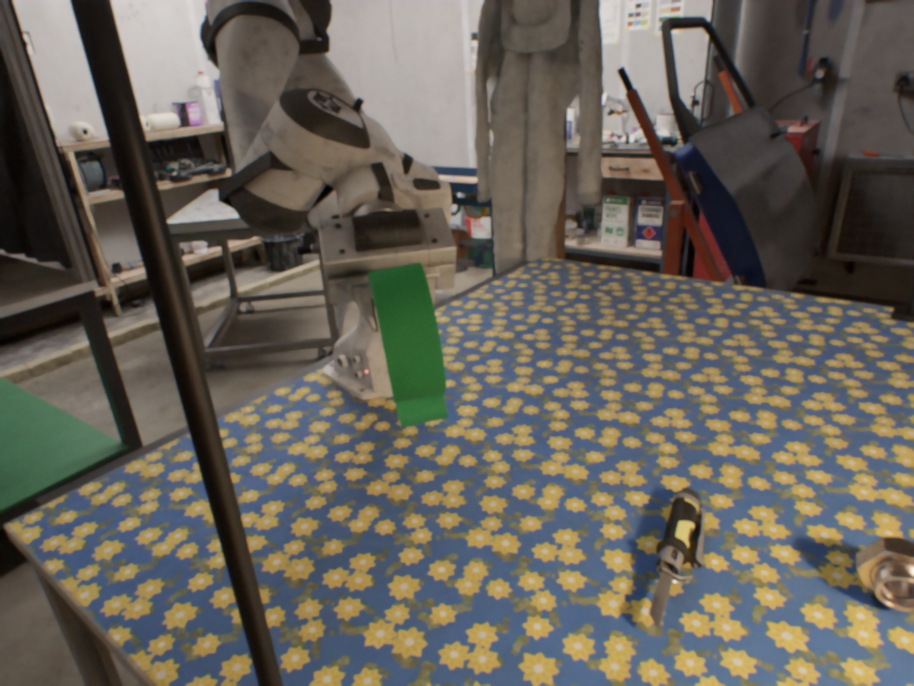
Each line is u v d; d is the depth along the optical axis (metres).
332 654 0.630
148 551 0.787
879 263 3.347
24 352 3.628
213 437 0.399
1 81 1.937
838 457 0.868
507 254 2.119
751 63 3.515
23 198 2.134
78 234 1.926
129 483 0.925
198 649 0.647
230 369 3.287
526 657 0.612
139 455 0.998
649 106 3.924
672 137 3.319
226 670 0.622
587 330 1.322
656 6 3.694
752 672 0.582
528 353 1.238
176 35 4.336
